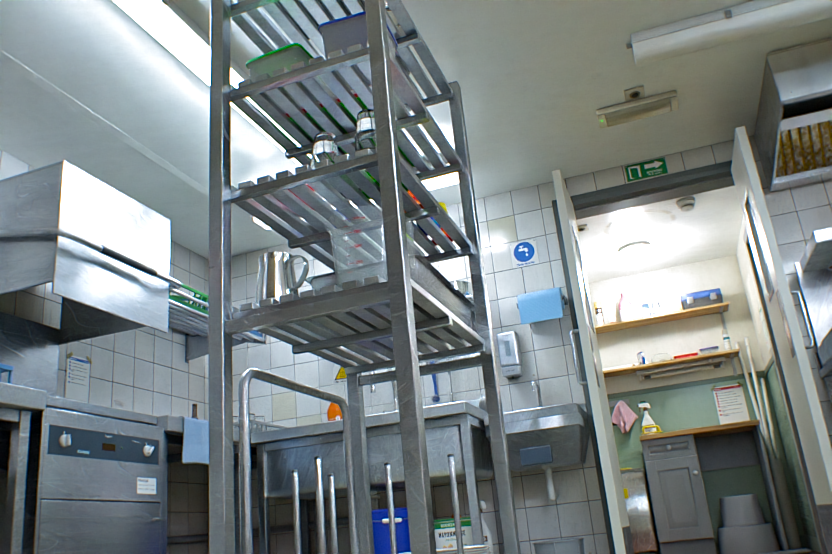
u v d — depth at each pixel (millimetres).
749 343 5540
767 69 3247
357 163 1740
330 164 1782
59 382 3430
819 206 3706
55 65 2841
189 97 3133
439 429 3377
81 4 2546
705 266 5814
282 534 4160
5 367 2404
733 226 5179
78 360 3572
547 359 3947
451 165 2455
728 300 5681
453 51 3011
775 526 5035
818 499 3223
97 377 3673
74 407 2640
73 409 2635
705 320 5696
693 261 5823
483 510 3829
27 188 2795
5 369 2407
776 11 2817
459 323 2017
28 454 2427
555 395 3877
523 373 3968
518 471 3796
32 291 3382
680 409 5571
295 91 1981
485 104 3408
